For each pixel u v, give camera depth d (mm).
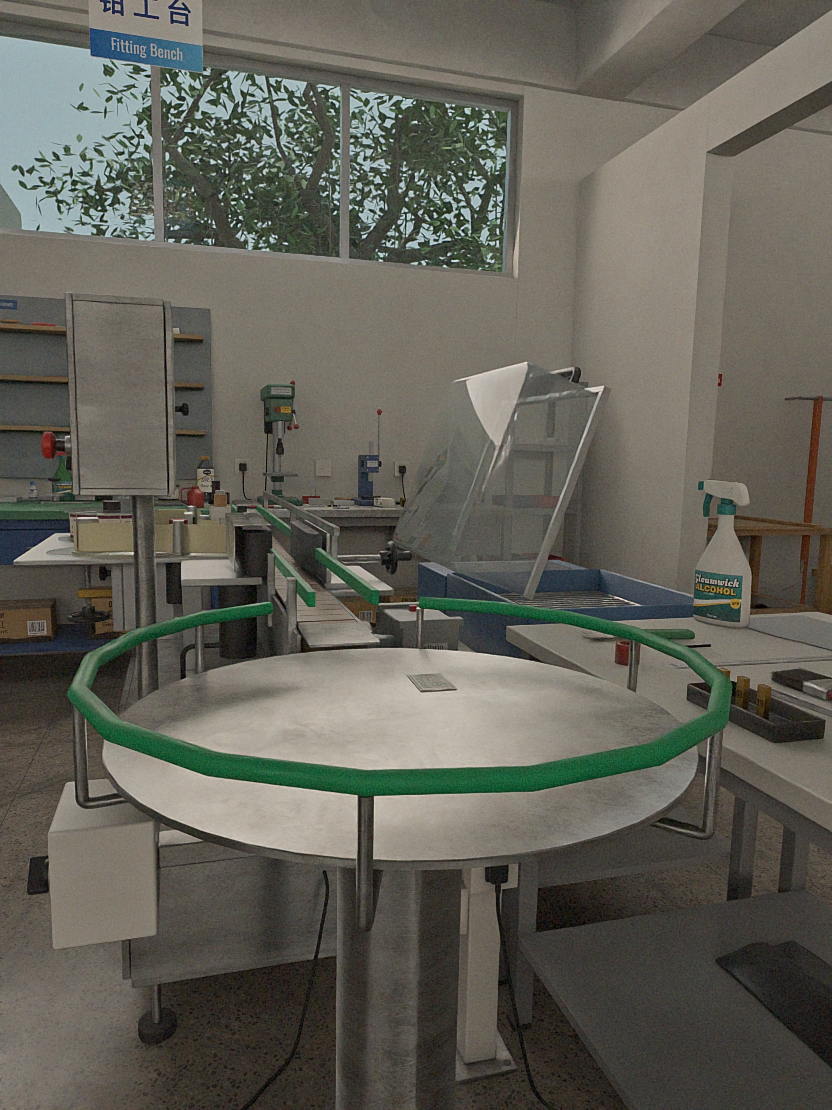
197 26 2950
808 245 5095
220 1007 1542
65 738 2950
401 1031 712
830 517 5445
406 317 4429
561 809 546
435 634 1107
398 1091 720
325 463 4381
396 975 703
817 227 5096
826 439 5345
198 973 1445
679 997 1303
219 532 1736
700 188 3537
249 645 1438
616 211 4219
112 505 1984
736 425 5131
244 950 1464
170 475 1151
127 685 1569
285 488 4372
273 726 700
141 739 499
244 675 857
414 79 4282
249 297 4180
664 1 3637
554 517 1565
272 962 1483
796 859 1627
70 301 1082
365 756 635
